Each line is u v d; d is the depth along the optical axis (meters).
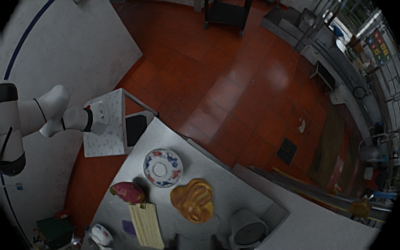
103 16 0.607
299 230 0.158
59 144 0.832
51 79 0.502
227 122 1.258
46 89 0.488
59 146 0.838
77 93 0.857
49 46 0.333
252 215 0.282
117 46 0.981
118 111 0.613
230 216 0.335
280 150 1.168
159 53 1.478
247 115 1.259
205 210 0.303
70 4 0.263
